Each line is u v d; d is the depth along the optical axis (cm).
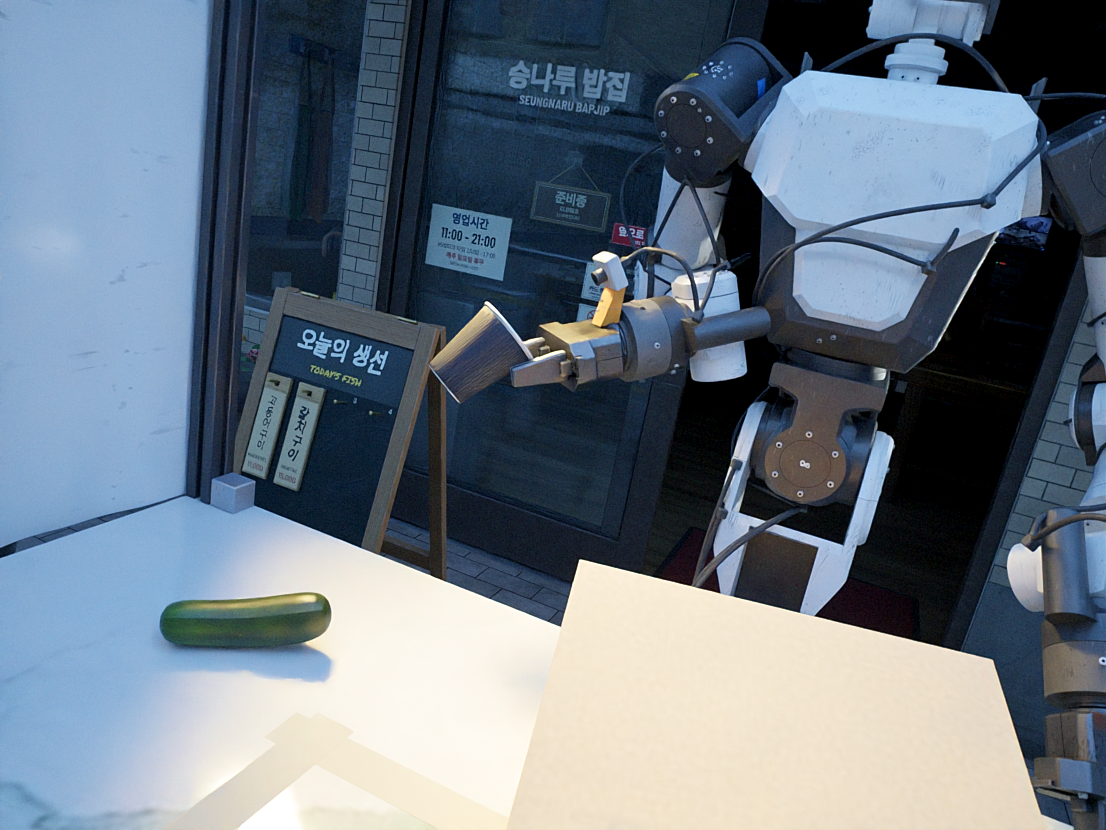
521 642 81.8
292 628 71.3
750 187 995.4
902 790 49.8
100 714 61.4
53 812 52.0
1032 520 200.2
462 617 84.4
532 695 73.5
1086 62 487.9
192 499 100.1
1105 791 59.5
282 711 65.5
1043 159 79.8
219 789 56.4
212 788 56.5
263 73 326.0
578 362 81.2
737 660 57.5
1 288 74.5
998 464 468.6
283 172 346.0
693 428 481.9
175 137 86.6
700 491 373.5
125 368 89.1
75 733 59.1
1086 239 84.2
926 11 81.5
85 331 83.7
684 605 60.9
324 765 60.5
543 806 49.7
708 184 101.0
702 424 495.0
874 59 586.6
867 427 94.9
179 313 93.3
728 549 90.7
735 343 90.5
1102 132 76.0
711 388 605.0
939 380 380.7
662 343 86.1
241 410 302.9
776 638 59.1
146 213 85.9
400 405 177.3
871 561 326.2
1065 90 569.3
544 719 54.0
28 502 83.4
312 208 368.2
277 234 355.3
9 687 62.4
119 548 85.6
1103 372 86.9
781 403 98.9
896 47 84.7
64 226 78.5
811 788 49.9
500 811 59.2
